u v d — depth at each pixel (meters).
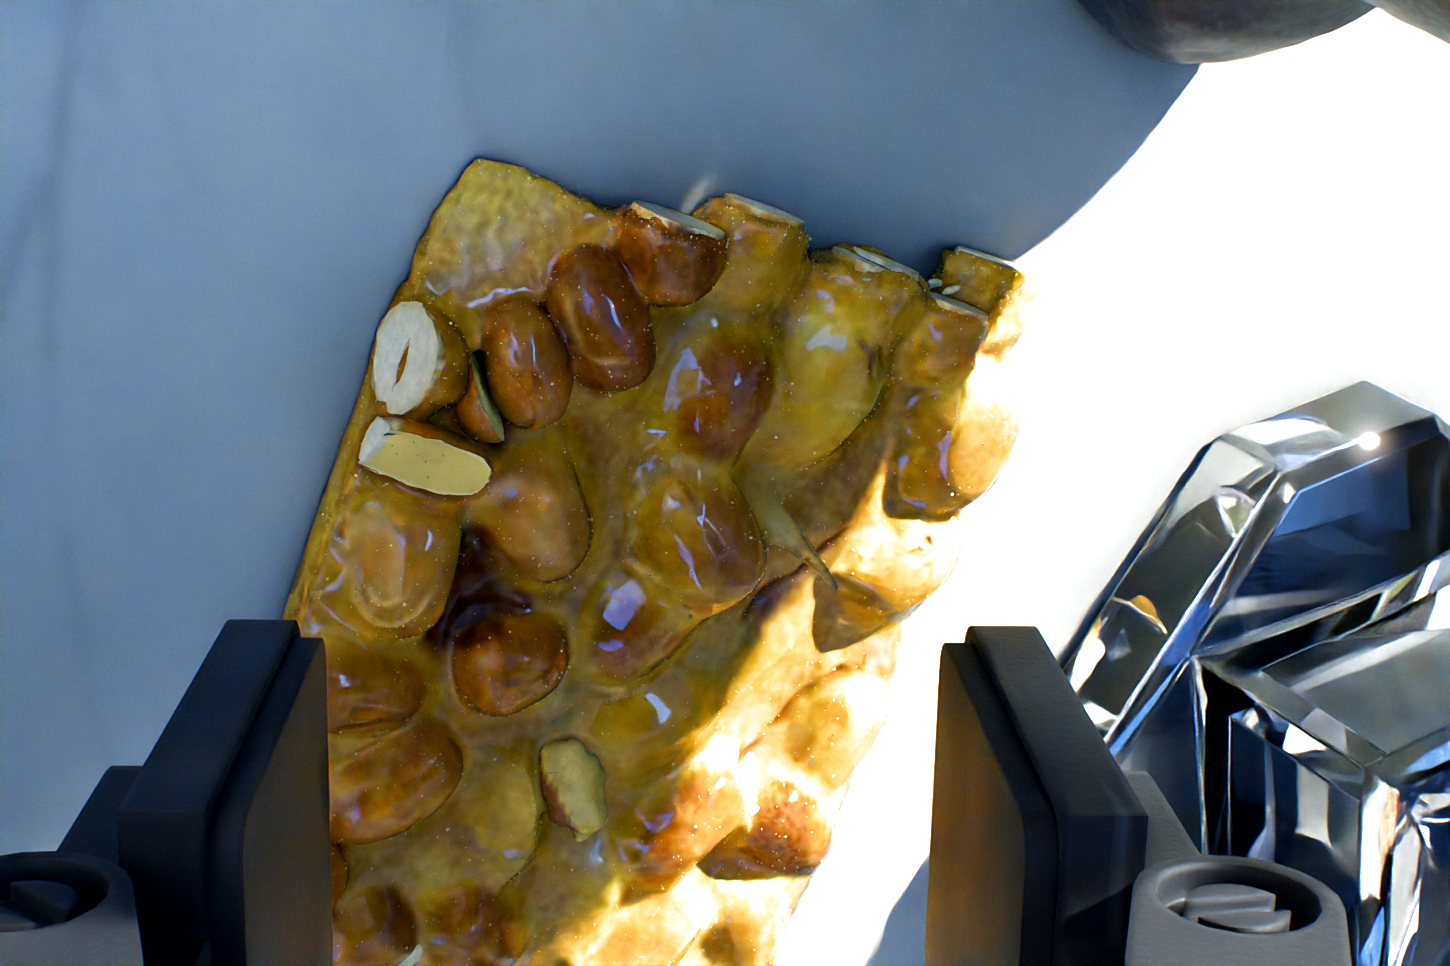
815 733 0.229
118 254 0.181
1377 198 0.252
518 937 0.220
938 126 0.217
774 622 0.225
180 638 0.197
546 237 0.197
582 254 0.196
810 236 0.215
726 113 0.205
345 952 0.208
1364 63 0.243
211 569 0.196
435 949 0.214
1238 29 0.206
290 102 0.183
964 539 0.240
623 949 0.226
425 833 0.212
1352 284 0.255
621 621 0.211
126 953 0.115
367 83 0.186
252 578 0.198
